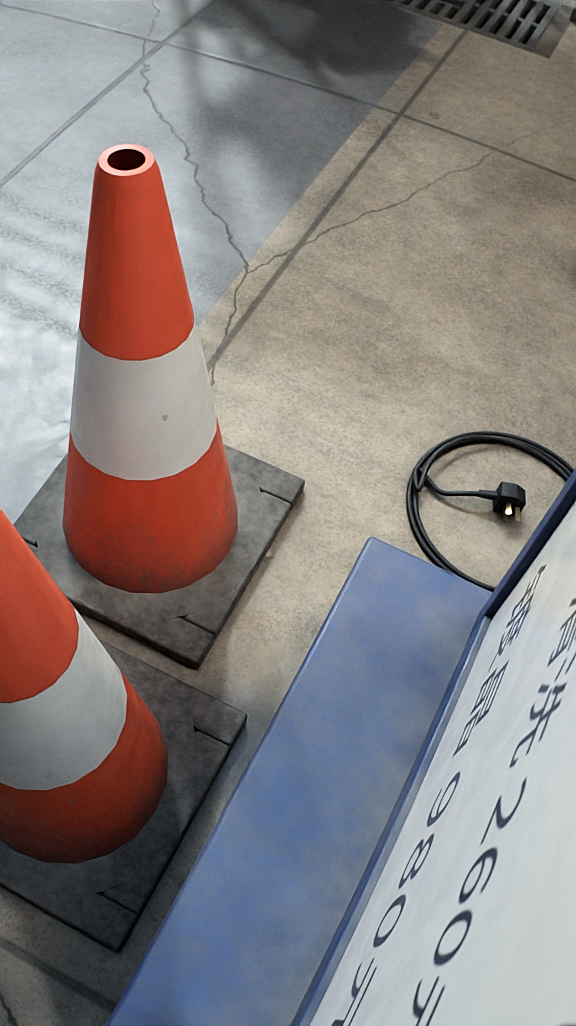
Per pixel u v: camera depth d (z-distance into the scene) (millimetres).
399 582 814
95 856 827
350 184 1310
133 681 911
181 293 666
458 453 1080
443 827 485
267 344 1148
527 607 568
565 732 322
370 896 641
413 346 1157
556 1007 199
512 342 1170
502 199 1313
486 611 744
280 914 682
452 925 347
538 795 317
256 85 1431
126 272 619
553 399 1127
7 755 627
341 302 1189
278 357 1139
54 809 713
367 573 817
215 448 845
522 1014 218
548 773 318
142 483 811
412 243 1252
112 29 1514
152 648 952
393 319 1178
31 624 513
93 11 1547
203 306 1176
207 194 1286
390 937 471
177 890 843
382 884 610
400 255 1238
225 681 938
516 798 349
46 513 996
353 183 1311
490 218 1289
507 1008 232
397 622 796
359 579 814
